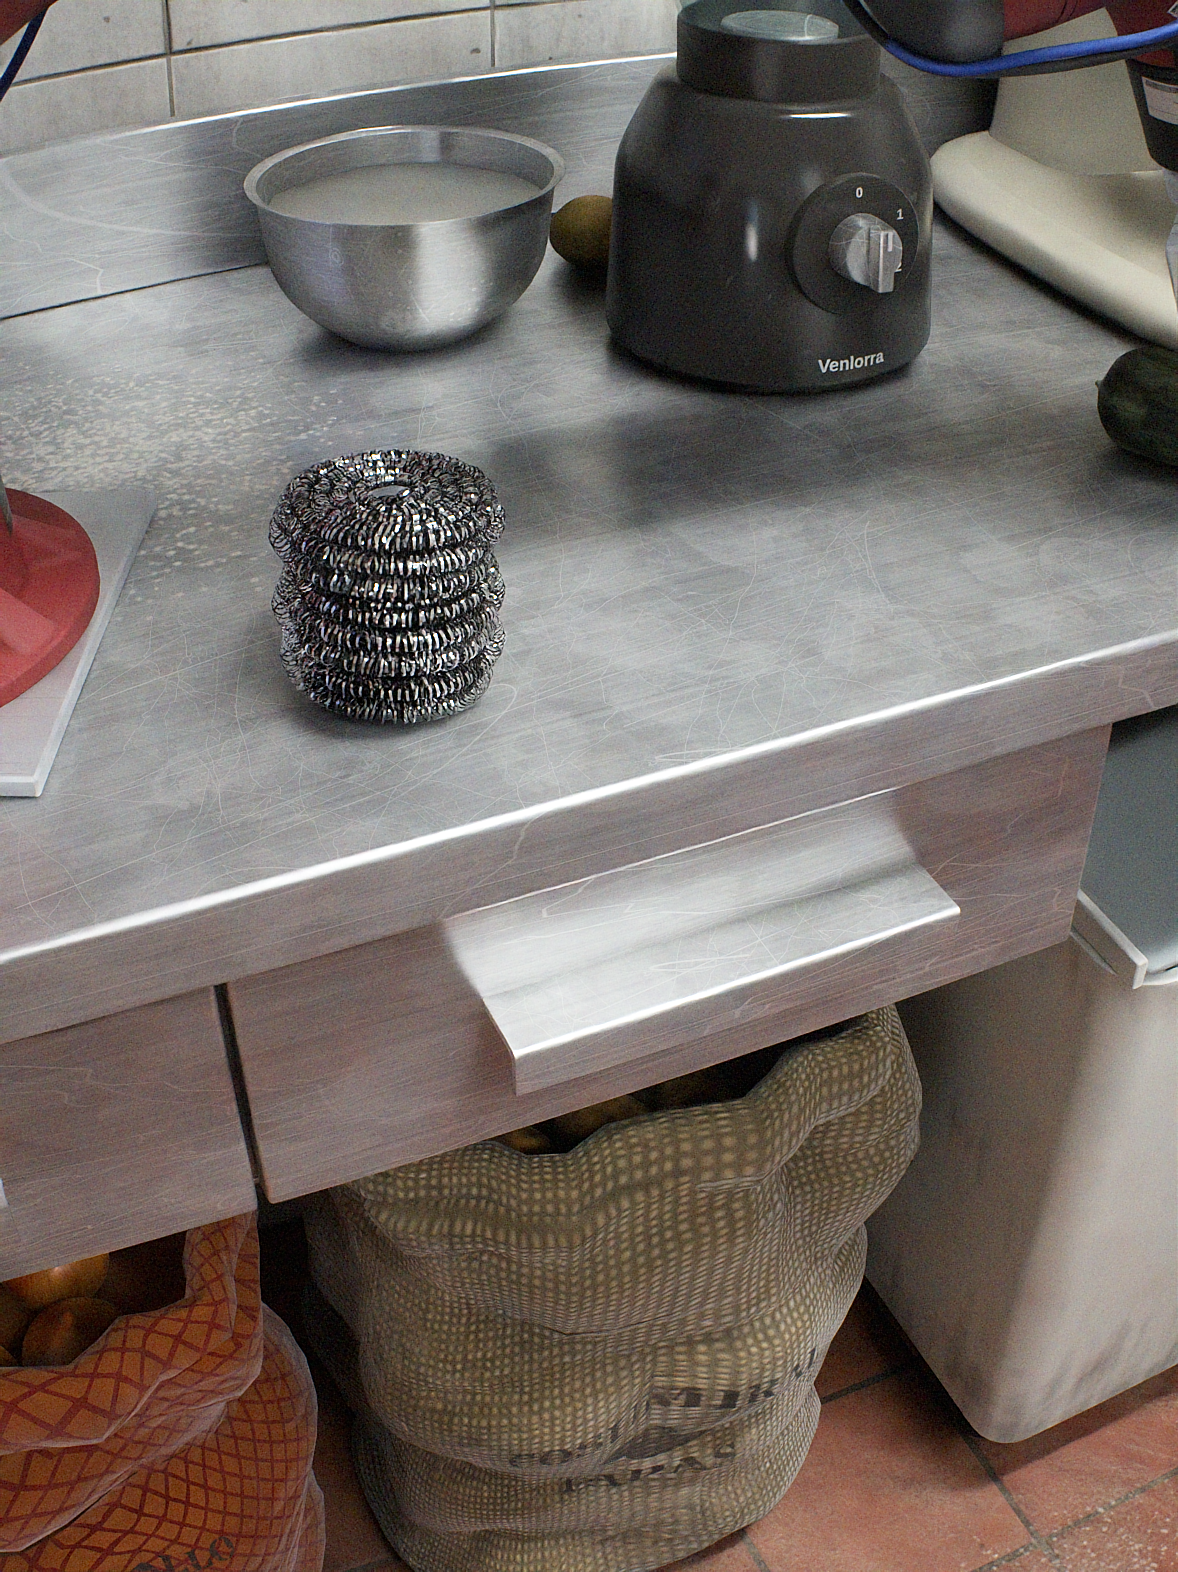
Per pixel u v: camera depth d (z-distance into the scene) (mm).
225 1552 1074
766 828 735
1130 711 758
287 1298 1526
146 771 665
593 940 729
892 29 648
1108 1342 1254
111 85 986
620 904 724
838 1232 1154
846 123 842
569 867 670
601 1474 1203
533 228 917
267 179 950
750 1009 740
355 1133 735
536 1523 1219
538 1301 1023
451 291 903
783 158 840
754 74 837
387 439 875
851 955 748
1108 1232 1140
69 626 708
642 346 920
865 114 847
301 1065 701
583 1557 1258
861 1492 1371
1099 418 904
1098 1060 1031
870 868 776
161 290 1037
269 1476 1104
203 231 1036
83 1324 1052
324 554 677
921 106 1190
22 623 697
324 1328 1292
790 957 740
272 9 1001
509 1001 720
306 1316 1313
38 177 972
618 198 906
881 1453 1401
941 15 621
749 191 846
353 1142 737
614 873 713
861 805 751
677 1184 1019
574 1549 1253
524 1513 1201
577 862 670
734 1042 803
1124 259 994
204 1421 1045
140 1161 694
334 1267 1181
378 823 642
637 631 740
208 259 1048
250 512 819
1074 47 650
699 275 876
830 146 842
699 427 885
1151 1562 1300
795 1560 1321
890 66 1162
